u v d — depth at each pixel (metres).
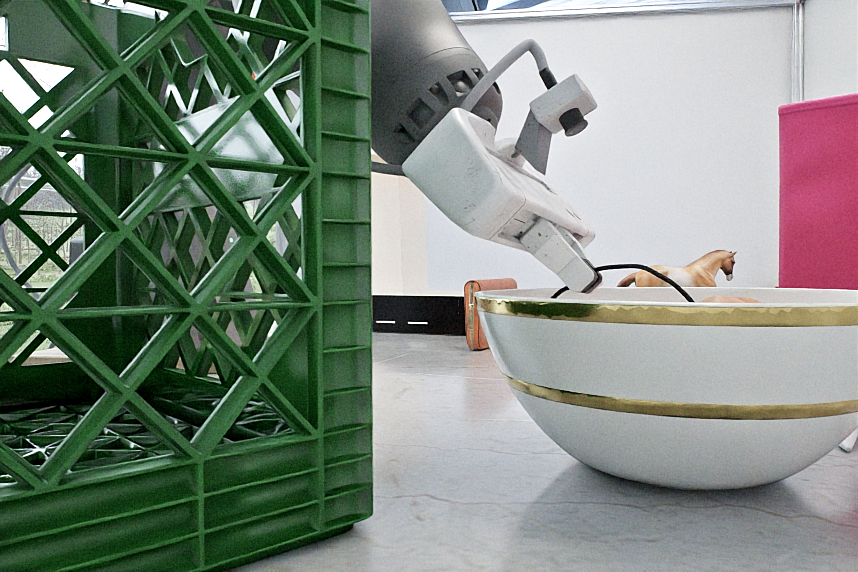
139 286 0.537
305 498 0.301
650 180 1.688
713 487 0.358
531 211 0.412
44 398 0.522
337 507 0.317
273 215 0.285
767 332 0.300
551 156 1.718
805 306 0.298
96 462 0.376
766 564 0.284
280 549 0.297
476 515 0.342
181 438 0.259
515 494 0.373
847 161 0.624
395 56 0.468
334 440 0.315
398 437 0.500
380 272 1.531
